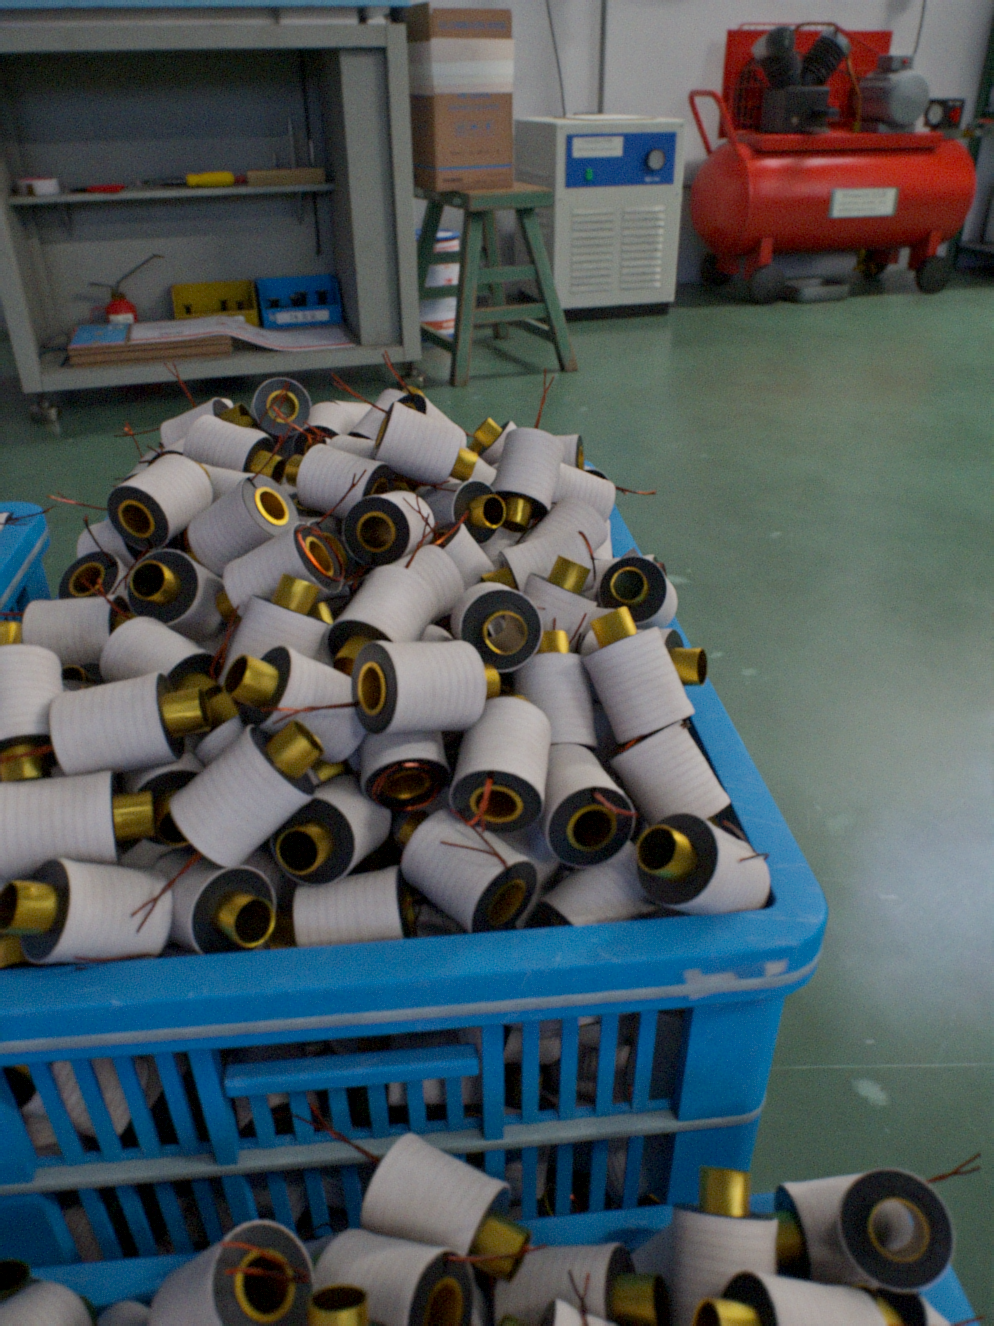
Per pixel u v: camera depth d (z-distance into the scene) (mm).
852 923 881
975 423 2132
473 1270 381
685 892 407
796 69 3062
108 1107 456
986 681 1229
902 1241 406
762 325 2981
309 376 2523
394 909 421
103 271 2507
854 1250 364
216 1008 387
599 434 2088
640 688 468
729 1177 383
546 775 450
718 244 3232
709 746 523
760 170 3075
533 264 2434
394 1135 468
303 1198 521
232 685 439
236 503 521
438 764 445
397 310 2342
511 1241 373
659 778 463
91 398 2376
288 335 2464
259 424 702
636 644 470
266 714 428
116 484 1864
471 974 393
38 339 2367
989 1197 663
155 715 421
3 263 2048
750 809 477
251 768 403
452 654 434
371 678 434
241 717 444
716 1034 443
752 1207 449
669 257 3028
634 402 2290
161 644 478
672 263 3039
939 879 928
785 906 421
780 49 2943
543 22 3073
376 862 485
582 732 479
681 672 508
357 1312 316
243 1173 467
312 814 433
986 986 818
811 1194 419
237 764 405
